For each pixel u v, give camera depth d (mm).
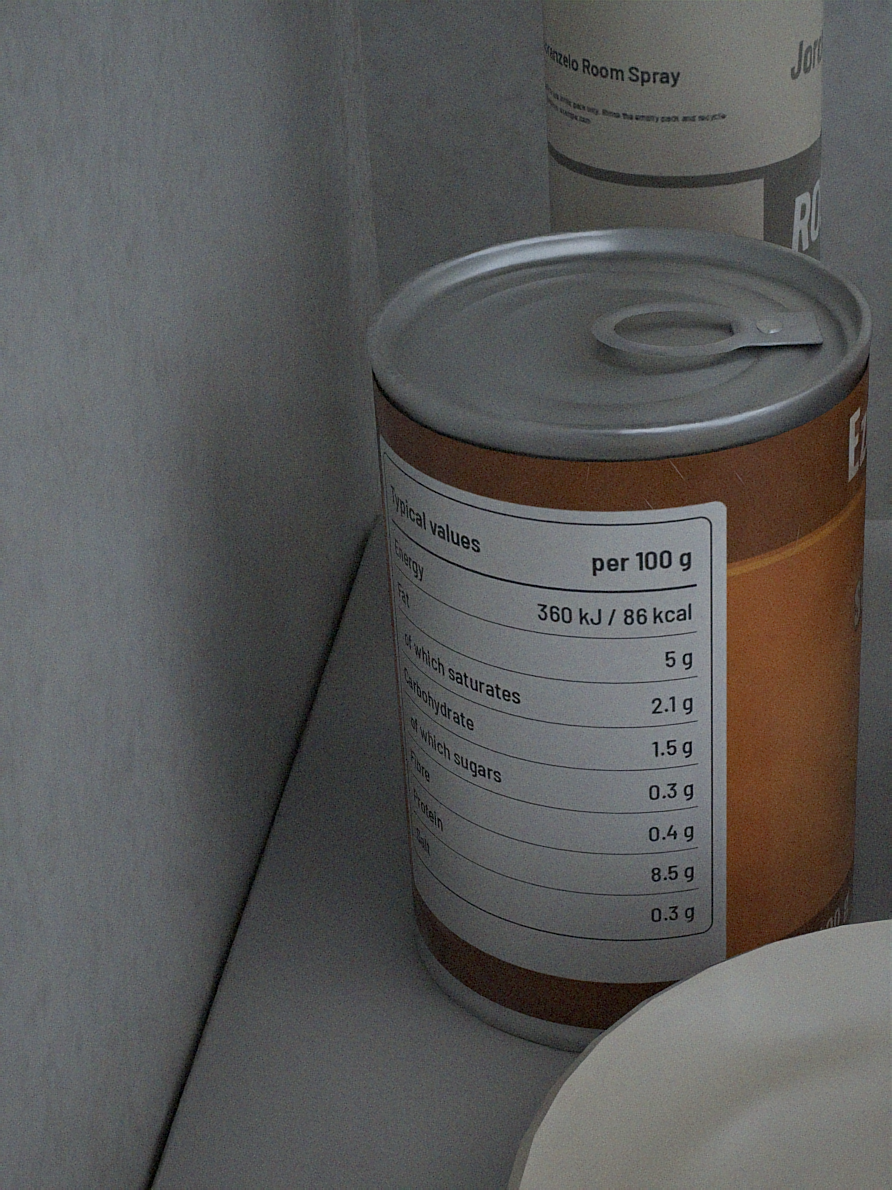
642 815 371
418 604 374
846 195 545
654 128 424
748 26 416
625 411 352
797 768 378
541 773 371
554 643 359
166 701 389
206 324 409
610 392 358
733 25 415
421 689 382
